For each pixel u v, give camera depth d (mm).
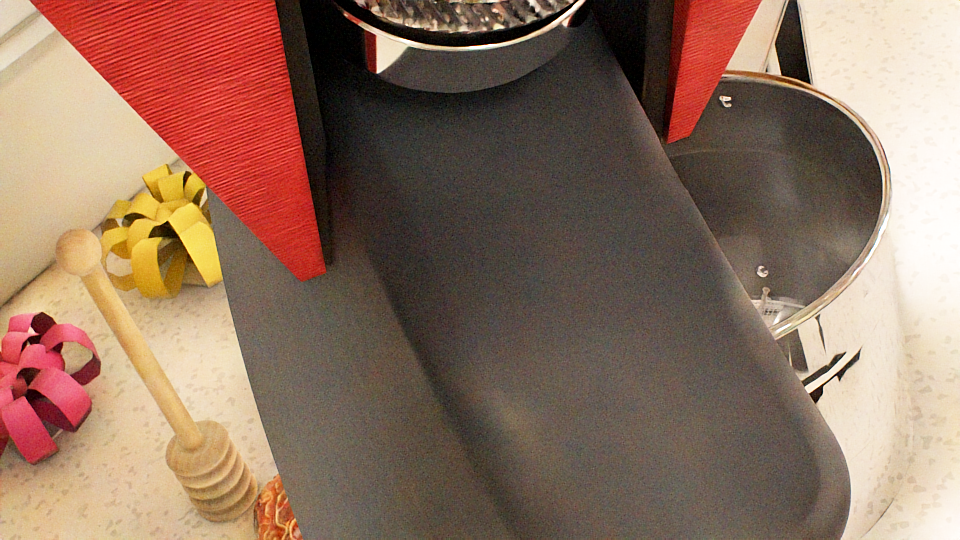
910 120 496
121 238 527
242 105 90
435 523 109
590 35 105
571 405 93
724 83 394
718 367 95
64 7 77
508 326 95
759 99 393
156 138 588
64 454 494
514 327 95
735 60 398
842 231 405
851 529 380
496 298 95
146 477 476
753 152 408
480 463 93
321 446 145
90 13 78
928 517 383
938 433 402
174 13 81
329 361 125
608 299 96
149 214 534
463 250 97
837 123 375
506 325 95
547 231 98
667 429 93
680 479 92
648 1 103
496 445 92
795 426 95
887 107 504
